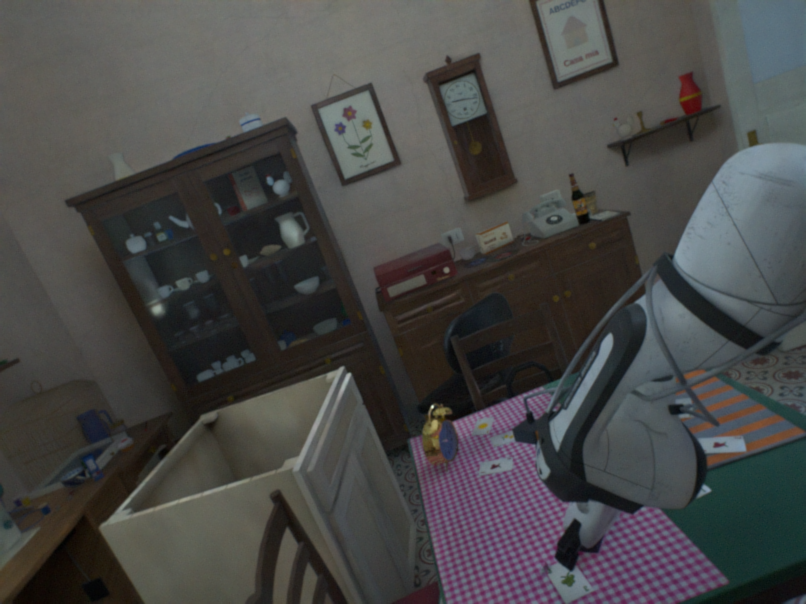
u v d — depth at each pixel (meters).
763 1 2.162
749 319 0.422
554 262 2.686
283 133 2.435
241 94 2.776
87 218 2.433
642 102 3.010
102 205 2.428
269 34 2.727
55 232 2.827
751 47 2.207
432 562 2.069
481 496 1.145
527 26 2.853
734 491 0.910
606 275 2.733
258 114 2.806
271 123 2.404
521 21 2.845
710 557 0.807
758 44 2.204
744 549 0.799
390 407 2.802
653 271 0.487
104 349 2.992
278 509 1.196
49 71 2.657
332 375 1.904
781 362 2.480
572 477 0.554
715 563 0.795
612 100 2.990
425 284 2.669
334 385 1.793
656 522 0.907
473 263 2.820
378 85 2.838
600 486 0.560
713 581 0.768
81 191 2.796
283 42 2.742
